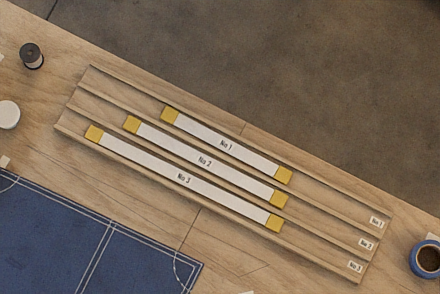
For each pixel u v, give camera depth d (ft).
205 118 10.889
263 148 10.835
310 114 13.700
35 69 11.038
